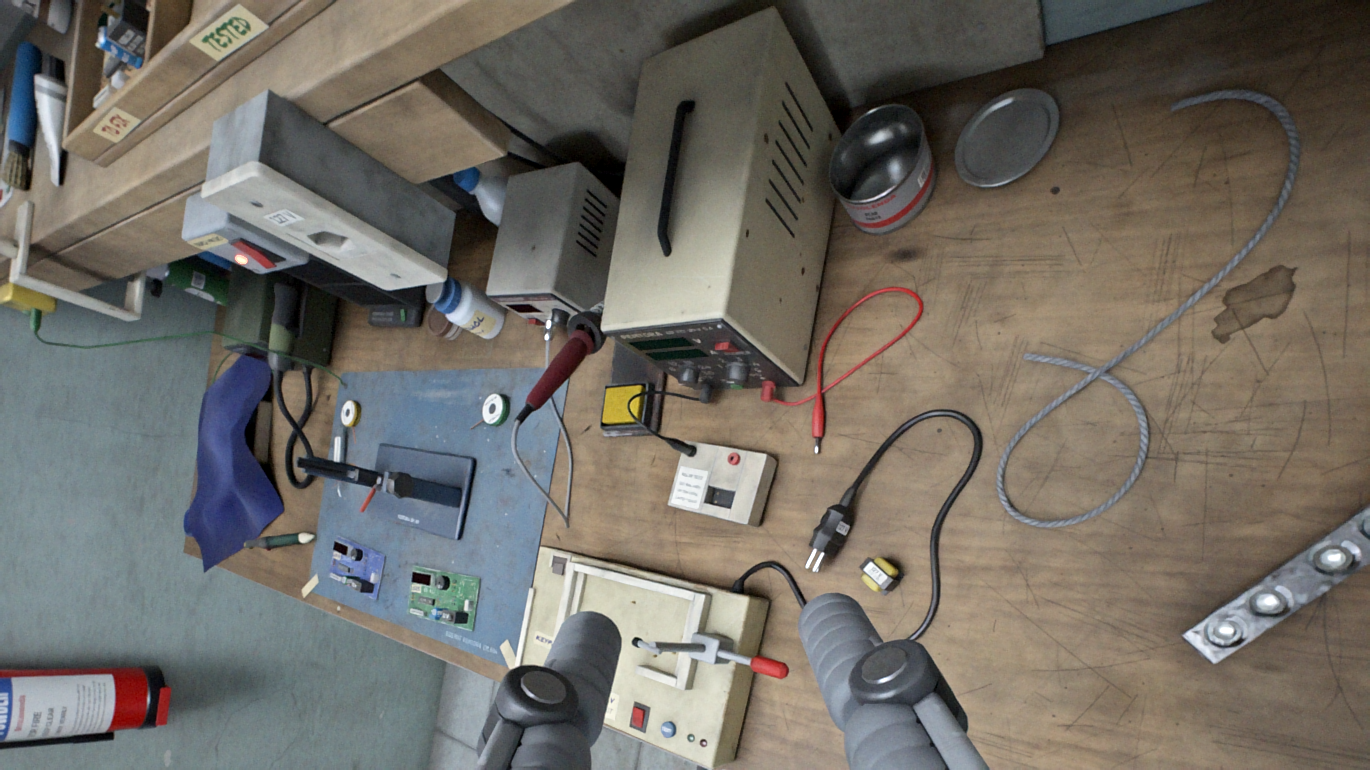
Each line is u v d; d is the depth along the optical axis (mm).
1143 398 469
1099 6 479
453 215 407
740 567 656
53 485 1375
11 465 1319
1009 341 523
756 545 646
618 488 755
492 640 867
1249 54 445
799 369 608
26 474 1339
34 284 661
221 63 355
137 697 1434
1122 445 475
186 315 1501
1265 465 429
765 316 540
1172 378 460
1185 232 460
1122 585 471
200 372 1544
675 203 521
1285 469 424
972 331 539
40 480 1358
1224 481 441
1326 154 420
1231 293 444
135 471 1482
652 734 647
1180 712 448
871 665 112
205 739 1713
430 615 932
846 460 597
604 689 130
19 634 1379
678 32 563
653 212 534
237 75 361
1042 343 509
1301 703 413
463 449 925
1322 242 419
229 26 324
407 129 329
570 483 797
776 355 567
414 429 998
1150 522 463
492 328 882
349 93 309
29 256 699
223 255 479
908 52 537
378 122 328
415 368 1009
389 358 1053
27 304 844
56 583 1411
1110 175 488
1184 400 456
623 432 741
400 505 991
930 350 558
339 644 1961
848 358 601
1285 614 397
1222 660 437
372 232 368
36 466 1349
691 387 679
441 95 302
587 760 110
